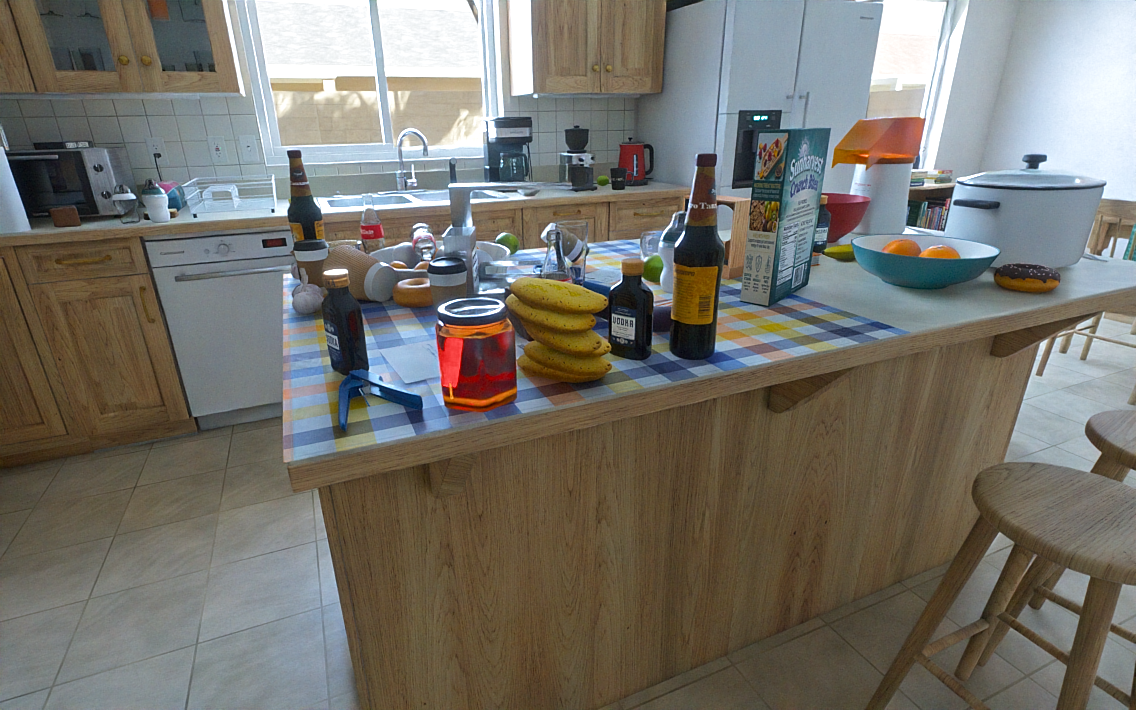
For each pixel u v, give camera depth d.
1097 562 0.848
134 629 1.563
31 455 2.349
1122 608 1.567
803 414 1.261
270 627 1.561
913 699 1.334
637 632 1.289
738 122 2.773
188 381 2.426
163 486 2.191
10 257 2.060
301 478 0.614
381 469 0.647
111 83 2.226
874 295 1.124
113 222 2.228
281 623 1.573
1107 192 4.033
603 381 0.772
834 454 1.350
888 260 1.123
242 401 2.537
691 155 3.021
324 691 1.381
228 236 2.303
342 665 1.446
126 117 2.525
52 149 2.256
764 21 2.652
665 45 3.072
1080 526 0.924
